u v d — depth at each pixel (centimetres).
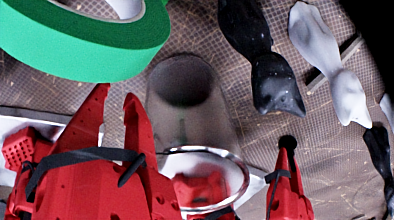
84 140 13.0
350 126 24.6
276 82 12.5
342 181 35.7
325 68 13.6
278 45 19.3
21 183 27.3
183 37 21.4
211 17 18.8
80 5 19.2
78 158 11.3
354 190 37.1
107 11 19.7
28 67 25.5
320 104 23.7
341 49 15.9
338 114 12.5
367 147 24.2
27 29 9.8
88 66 11.8
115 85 27.7
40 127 31.9
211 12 18.4
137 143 15.4
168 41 22.0
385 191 20.7
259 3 16.1
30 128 31.6
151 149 15.8
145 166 13.9
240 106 27.8
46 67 11.6
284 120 27.9
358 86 10.9
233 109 28.4
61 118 31.8
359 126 23.8
